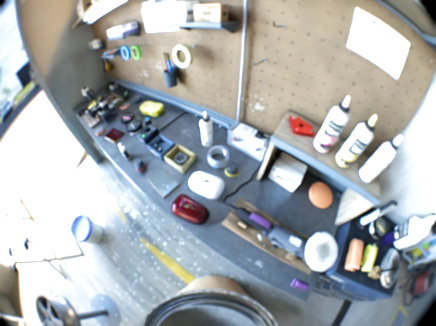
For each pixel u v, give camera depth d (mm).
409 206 371
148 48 840
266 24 413
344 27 252
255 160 838
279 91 592
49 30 594
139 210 1599
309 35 354
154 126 943
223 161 786
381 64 235
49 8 402
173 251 1355
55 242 1253
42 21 443
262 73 580
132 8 618
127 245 1366
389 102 286
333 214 630
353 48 279
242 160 841
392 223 476
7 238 441
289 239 515
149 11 595
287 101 600
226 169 782
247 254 571
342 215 567
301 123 547
